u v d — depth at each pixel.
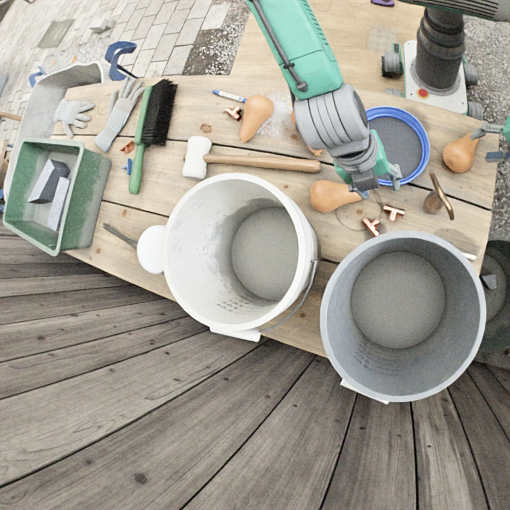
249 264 0.779
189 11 1.775
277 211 0.753
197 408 0.511
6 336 0.495
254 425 0.505
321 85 0.330
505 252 1.078
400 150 0.651
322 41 0.306
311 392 0.673
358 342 0.620
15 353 0.458
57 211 0.923
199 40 1.748
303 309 0.743
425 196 0.641
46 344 0.536
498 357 1.222
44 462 0.269
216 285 0.693
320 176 0.722
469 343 0.424
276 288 0.758
